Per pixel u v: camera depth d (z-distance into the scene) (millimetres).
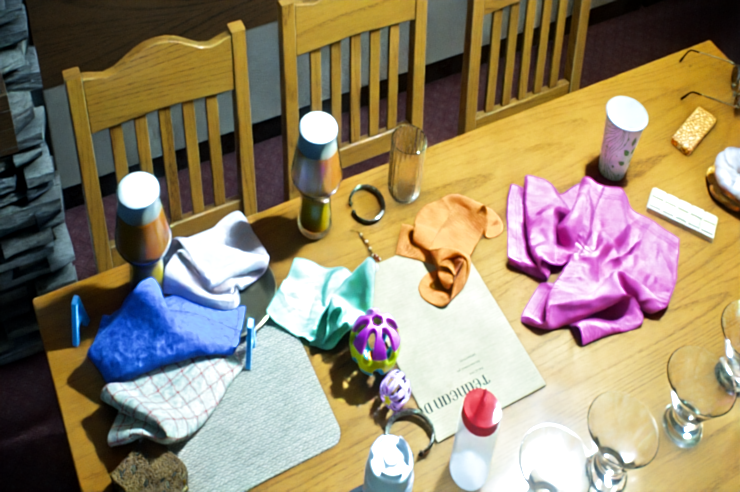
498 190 1685
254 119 2755
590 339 1486
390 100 2049
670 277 1585
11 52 1827
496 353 1457
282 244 1564
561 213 1616
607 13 3361
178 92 1730
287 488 1293
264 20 2574
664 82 1917
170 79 1710
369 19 1912
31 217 2055
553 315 1496
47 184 2037
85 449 1304
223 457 1310
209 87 1759
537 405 1410
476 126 2145
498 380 1427
